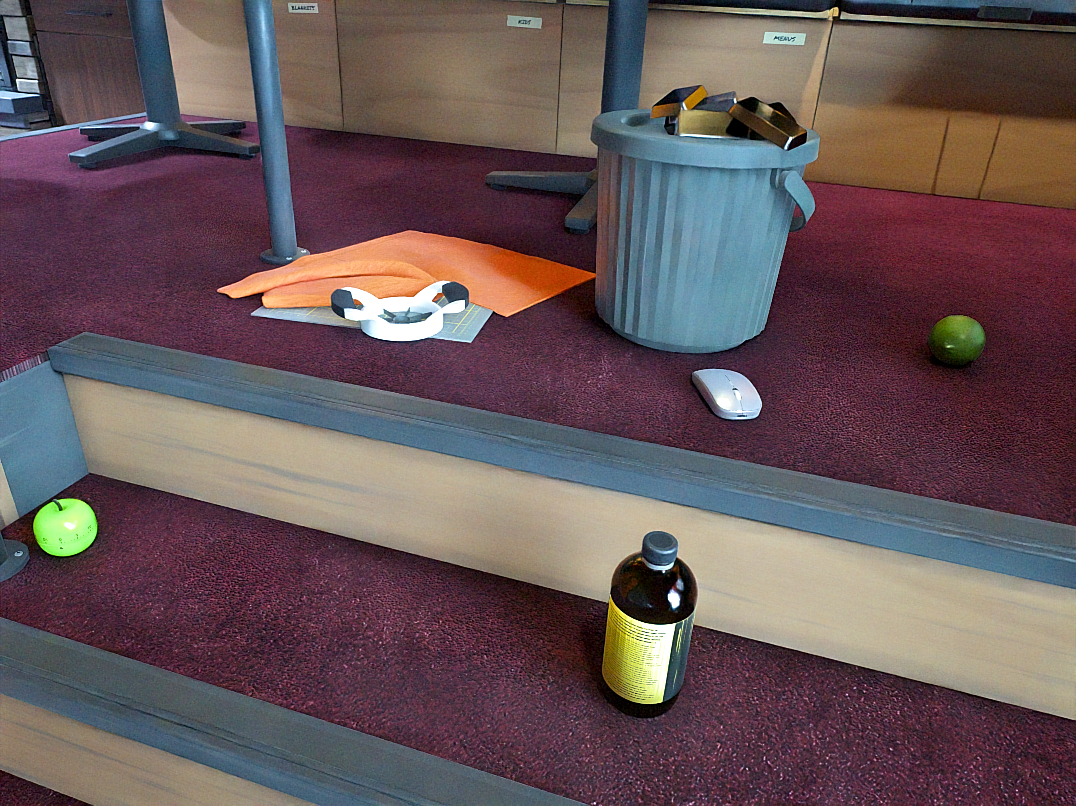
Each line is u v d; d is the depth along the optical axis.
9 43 2.661
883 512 0.702
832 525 0.707
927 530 0.682
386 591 0.843
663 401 0.878
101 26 2.550
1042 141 1.777
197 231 1.363
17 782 0.819
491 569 0.872
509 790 0.637
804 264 1.351
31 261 1.191
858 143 1.892
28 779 0.819
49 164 1.757
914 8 1.717
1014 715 0.733
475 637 0.789
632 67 1.531
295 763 0.653
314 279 1.124
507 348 0.986
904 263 1.382
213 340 0.968
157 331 0.984
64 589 0.823
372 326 0.986
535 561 0.848
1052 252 1.487
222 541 0.904
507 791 0.636
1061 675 0.715
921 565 0.710
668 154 0.857
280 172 1.182
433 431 0.799
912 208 1.753
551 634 0.798
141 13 1.796
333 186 1.694
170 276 1.160
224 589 0.834
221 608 0.809
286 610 0.811
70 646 0.752
